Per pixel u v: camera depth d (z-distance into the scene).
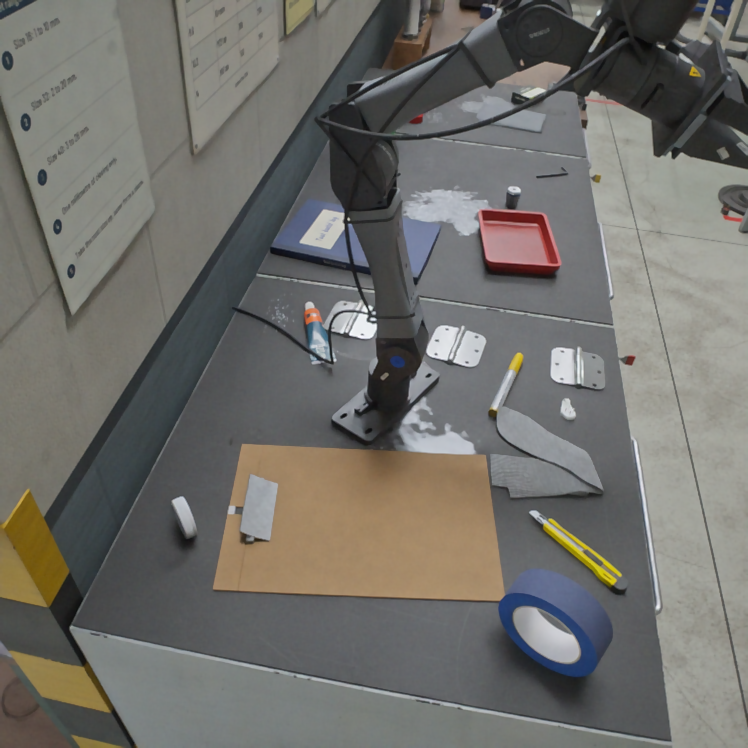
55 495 0.694
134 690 0.844
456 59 0.659
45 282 0.619
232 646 0.742
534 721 0.703
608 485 0.940
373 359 1.009
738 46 6.253
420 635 0.763
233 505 0.878
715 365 2.709
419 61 0.660
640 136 4.425
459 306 1.230
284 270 1.285
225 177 1.050
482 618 0.783
